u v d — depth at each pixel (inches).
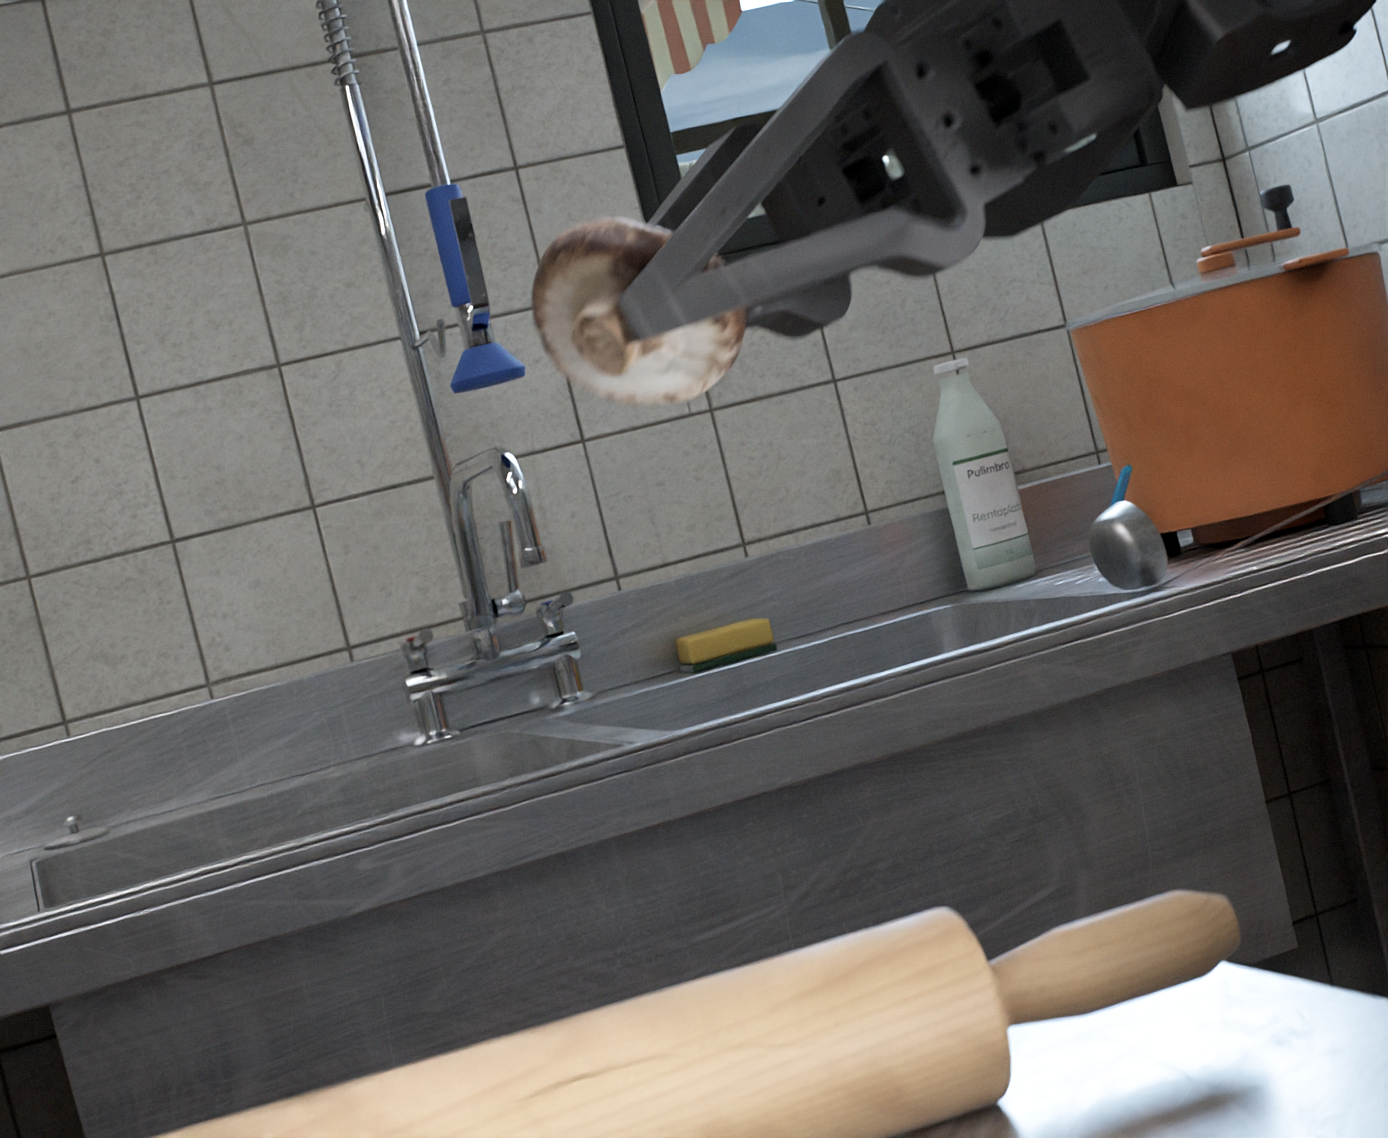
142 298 93.03
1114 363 89.38
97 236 92.62
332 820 89.26
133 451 92.73
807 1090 23.52
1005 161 19.43
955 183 19.29
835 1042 23.63
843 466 102.18
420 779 90.40
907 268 19.65
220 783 92.62
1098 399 91.54
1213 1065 24.16
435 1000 69.14
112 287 92.73
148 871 87.03
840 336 102.34
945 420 100.00
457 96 97.36
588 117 99.11
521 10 98.36
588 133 99.09
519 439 97.69
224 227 94.22
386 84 96.43
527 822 69.00
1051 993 24.77
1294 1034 24.48
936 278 103.94
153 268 93.21
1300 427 86.37
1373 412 87.49
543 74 98.55
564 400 98.36
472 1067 23.46
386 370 96.05
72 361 92.09
